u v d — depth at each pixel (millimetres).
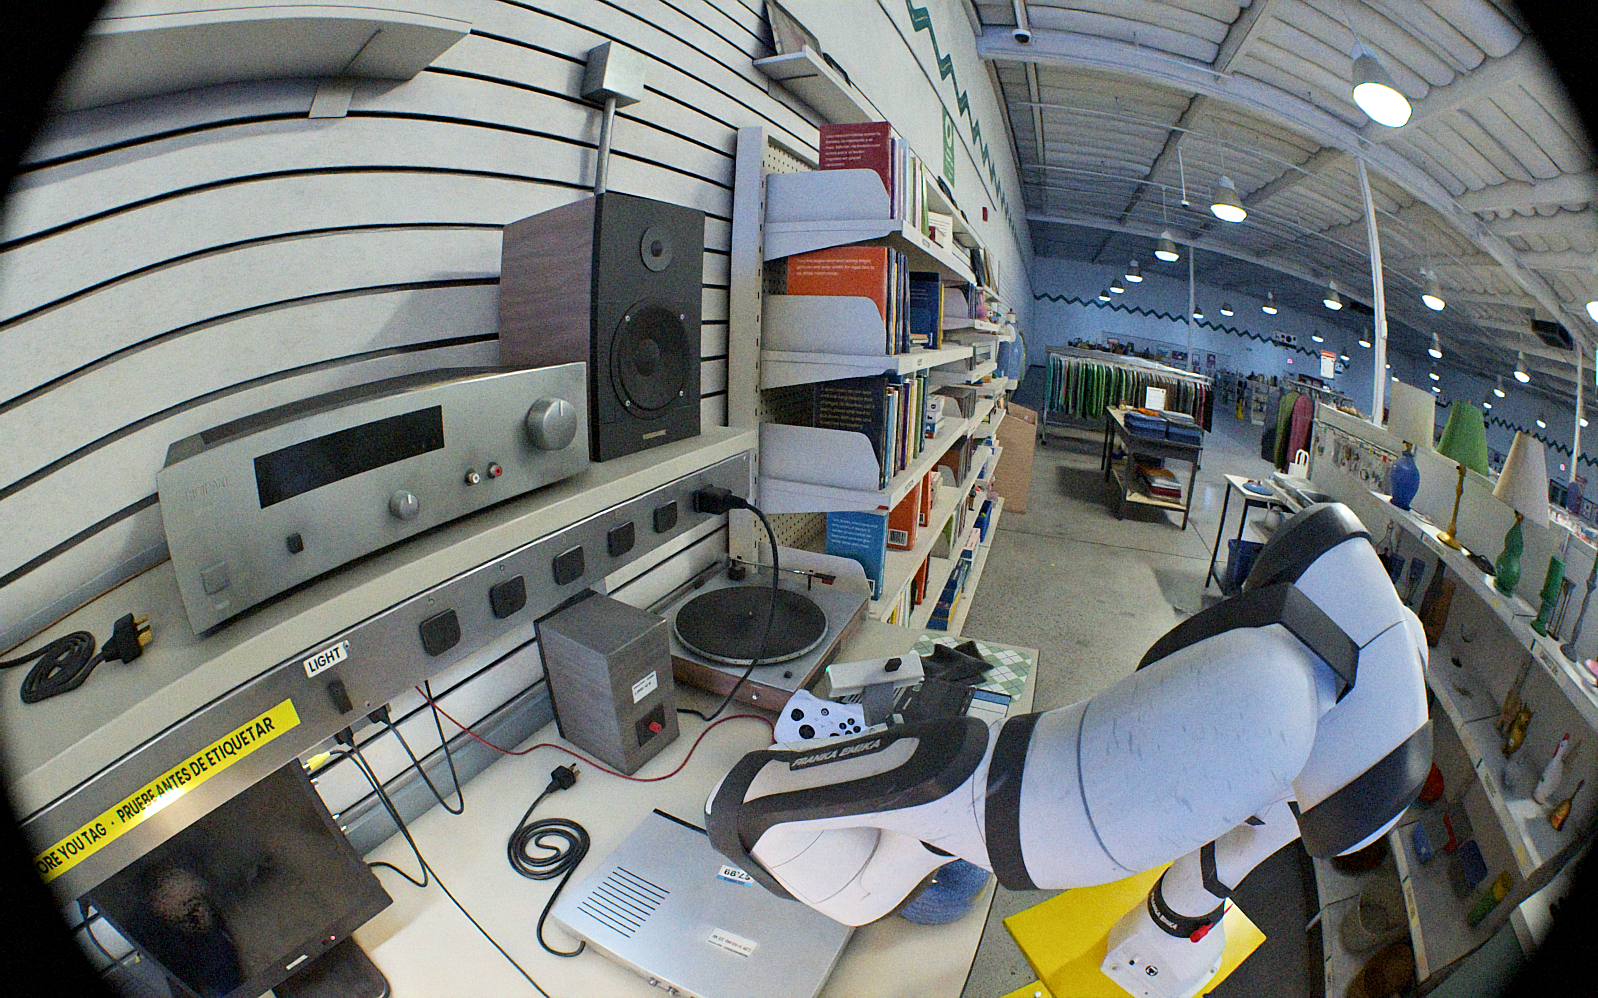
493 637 376
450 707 654
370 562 297
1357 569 180
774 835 344
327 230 390
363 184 406
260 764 163
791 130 1335
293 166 295
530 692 813
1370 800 110
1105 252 20927
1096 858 197
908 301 1286
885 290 1128
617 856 535
